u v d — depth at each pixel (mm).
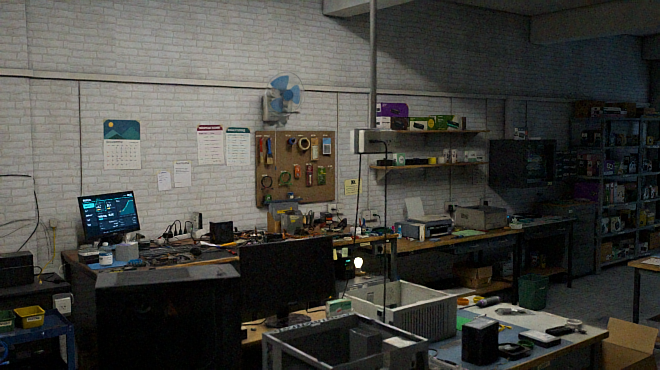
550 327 2868
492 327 2442
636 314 4490
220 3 4549
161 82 4295
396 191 5760
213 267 2014
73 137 3986
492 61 6477
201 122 4521
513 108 6745
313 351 2309
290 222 4547
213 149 4593
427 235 5388
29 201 3798
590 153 7752
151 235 4347
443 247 5292
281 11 4872
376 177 5587
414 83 5809
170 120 4376
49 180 3915
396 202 5770
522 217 6507
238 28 4653
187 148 4468
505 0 5997
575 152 7255
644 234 8150
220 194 4654
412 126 5603
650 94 8563
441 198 6141
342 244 4263
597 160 7212
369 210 5557
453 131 5817
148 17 4231
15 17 3684
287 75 4589
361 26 5374
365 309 2656
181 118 4425
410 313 2571
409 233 5393
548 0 6007
